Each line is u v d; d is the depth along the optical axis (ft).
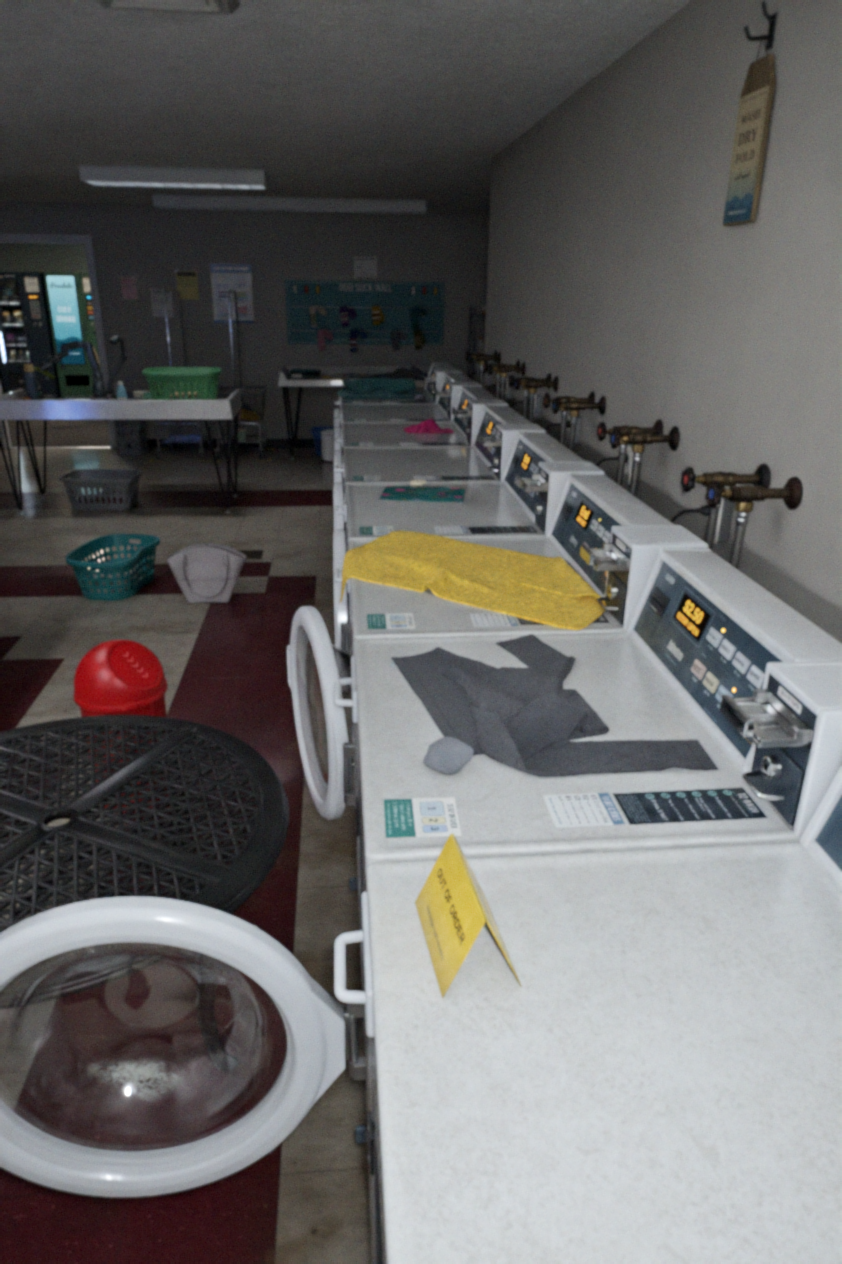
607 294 9.797
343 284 29.486
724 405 6.903
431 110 12.168
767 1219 2.075
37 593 16.602
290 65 9.739
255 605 16.135
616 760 4.053
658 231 8.216
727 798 3.780
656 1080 2.434
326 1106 6.348
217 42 8.837
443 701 4.603
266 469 27.804
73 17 8.056
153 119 13.130
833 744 3.349
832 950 2.921
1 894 5.687
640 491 8.874
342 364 30.556
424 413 14.853
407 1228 2.039
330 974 7.559
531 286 13.568
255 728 11.699
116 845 6.185
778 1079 2.443
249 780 7.021
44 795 6.791
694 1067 2.477
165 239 28.505
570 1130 2.287
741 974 2.814
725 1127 2.301
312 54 9.255
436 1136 2.266
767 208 6.146
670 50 7.825
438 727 4.333
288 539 20.290
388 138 14.576
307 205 24.990
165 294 26.951
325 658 6.123
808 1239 2.033
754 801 3.761
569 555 6.987
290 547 19.682
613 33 8.339
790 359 5.883
